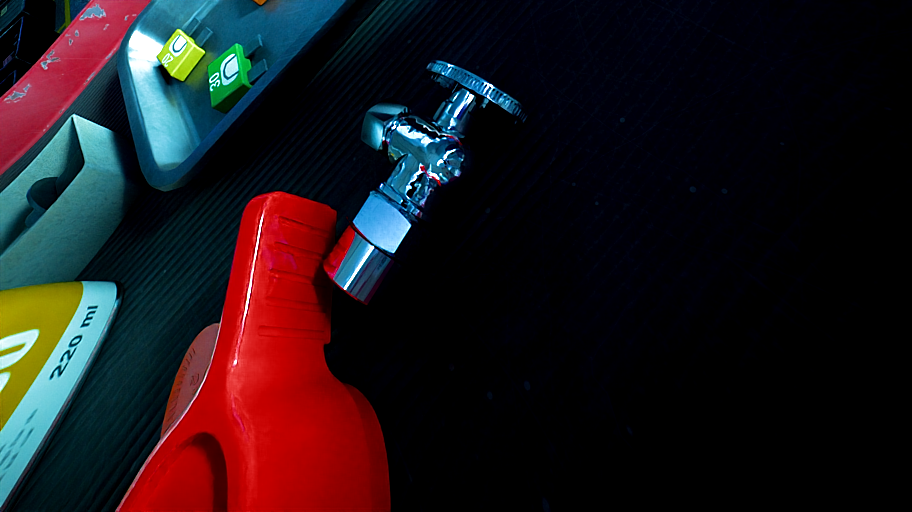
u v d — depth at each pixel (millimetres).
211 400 106
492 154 157
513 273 134
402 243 131
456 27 192
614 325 115
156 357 179
